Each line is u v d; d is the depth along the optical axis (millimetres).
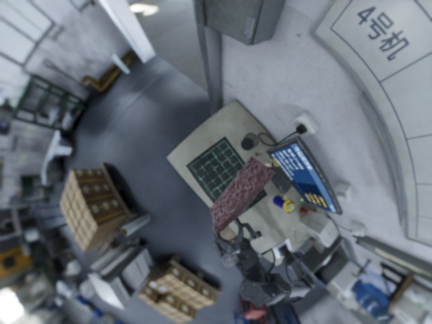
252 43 196
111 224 999
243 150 664
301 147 307
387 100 83
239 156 659
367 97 117
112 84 1475
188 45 1512
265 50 255
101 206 918
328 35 98
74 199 731
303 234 641
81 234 710
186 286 1026
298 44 168
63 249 1160
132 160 1407
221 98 828
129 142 1418
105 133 1425
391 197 151
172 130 1427
